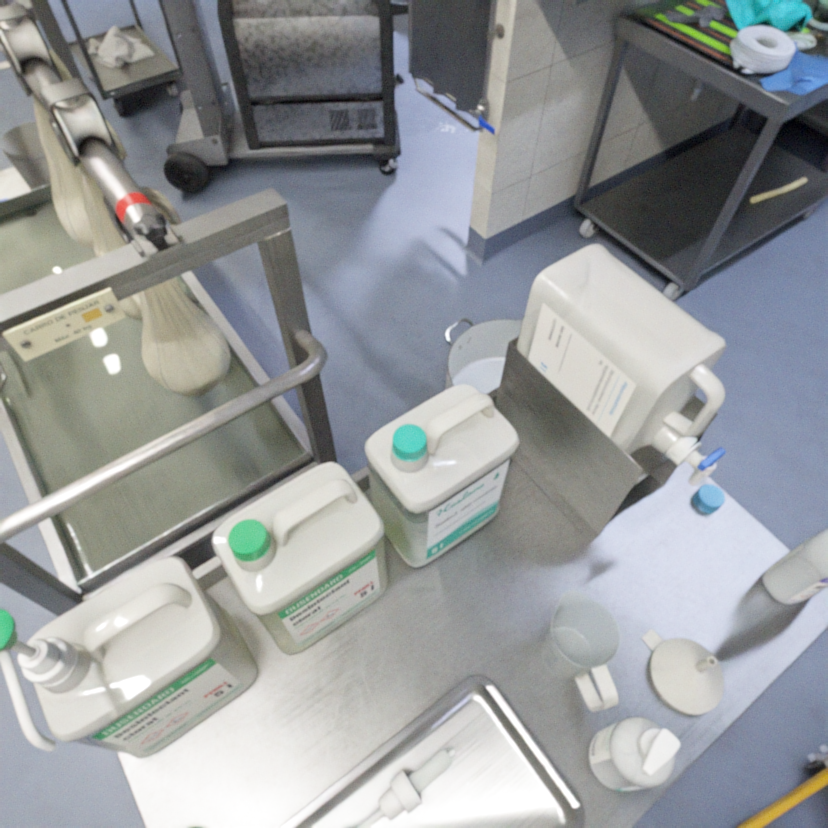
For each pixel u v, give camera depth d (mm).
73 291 692
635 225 2368
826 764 1406
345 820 758
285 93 2461
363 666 861
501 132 2003
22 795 1428
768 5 1850
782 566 883
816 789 1323
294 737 811
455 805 768
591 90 2128
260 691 842
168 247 726
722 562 952
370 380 2121
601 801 773
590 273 805
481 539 970
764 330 2268
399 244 2517
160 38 3480
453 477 773
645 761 628
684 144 2771
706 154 2636
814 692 1569
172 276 757
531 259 2473
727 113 2814
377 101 2519
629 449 827
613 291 786
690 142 2791
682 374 715
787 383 2130
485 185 2197
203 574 883
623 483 844
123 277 718
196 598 685
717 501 987
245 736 811
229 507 1281
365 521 738
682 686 818
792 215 2410
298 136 2617
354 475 976
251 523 678
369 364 2161
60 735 609
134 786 778
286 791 776
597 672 755
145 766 790
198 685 713
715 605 914
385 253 2486
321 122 2573
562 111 2113
